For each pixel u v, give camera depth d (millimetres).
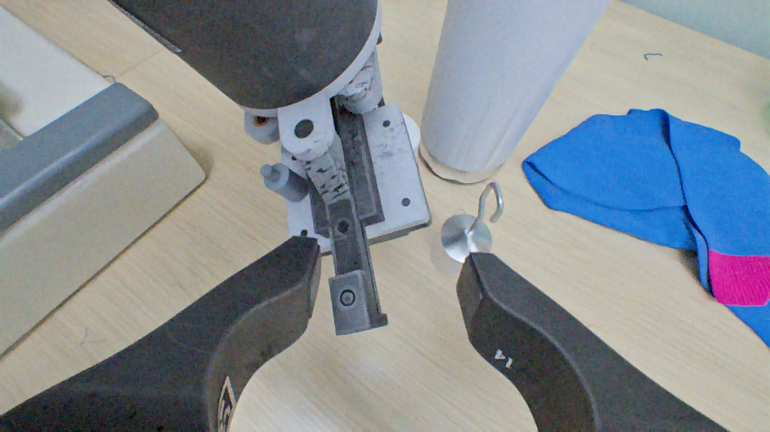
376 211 93
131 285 211
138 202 206
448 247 193
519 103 173
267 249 226
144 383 58
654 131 279
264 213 238
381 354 199
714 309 220
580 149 267
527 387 87
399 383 192
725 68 336
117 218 200
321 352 198
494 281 95
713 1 354
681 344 209
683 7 371
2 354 190
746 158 259
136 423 53
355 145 101
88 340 195
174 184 222
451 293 218
